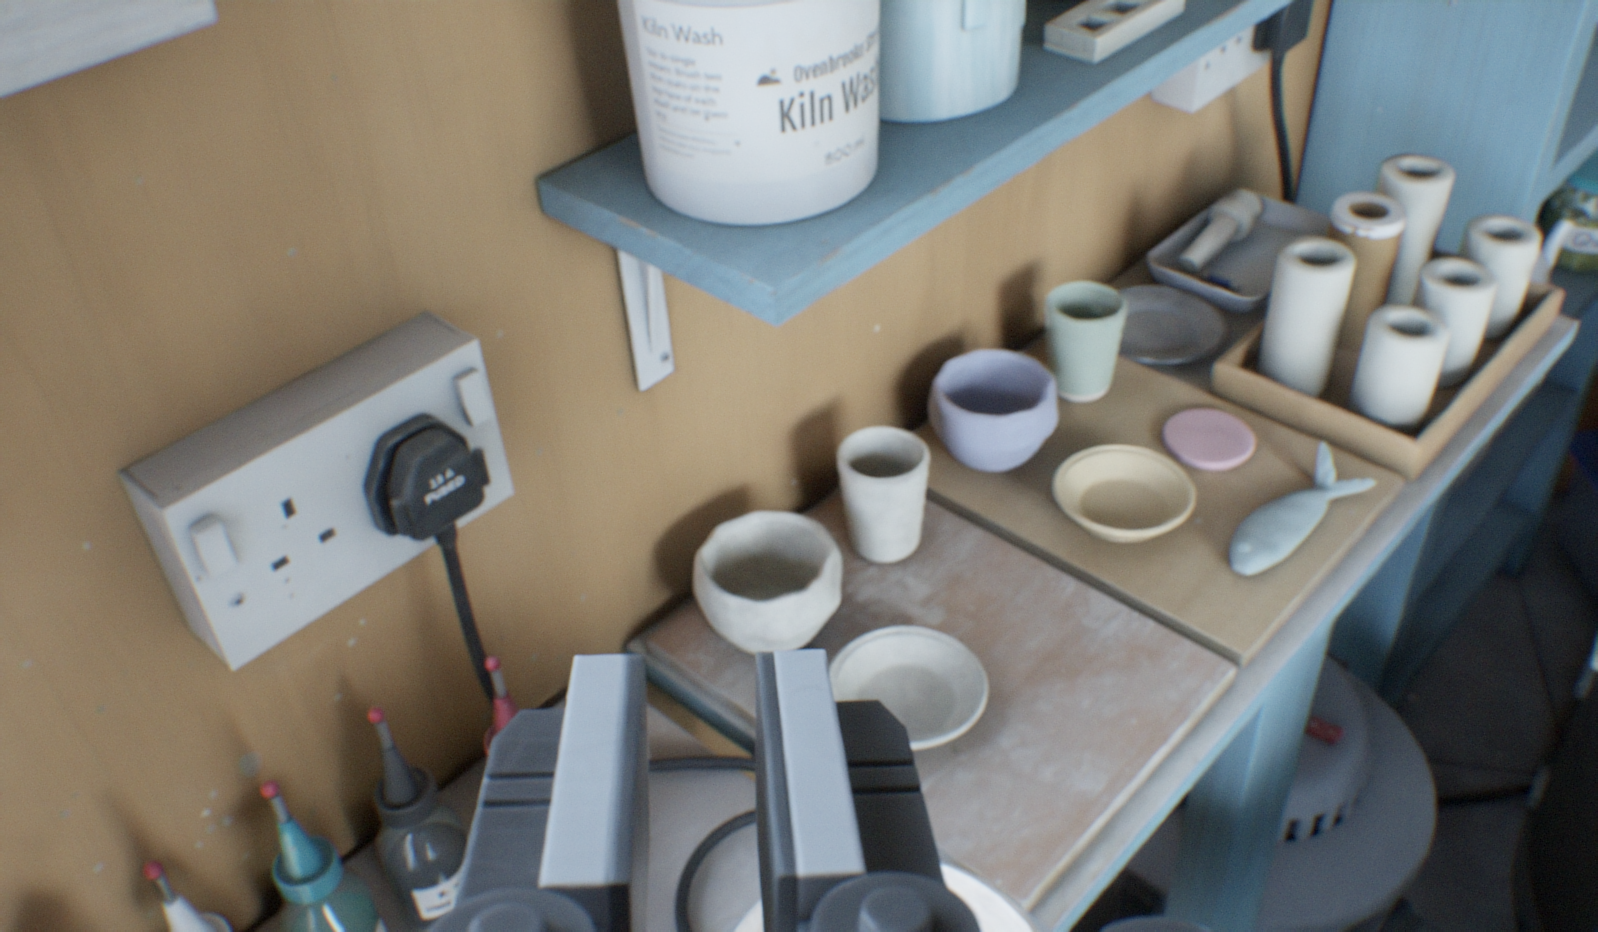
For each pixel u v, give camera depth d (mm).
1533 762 1731
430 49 575
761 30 542
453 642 726
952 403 936
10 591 534
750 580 830
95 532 551
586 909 105
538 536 741
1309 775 1190
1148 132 1067
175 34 467
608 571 797
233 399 572
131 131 498
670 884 703
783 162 580
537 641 775
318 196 564
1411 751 1306
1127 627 809
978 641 805
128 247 515
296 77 537
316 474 574
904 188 619
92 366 523
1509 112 1156
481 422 618
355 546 604
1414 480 916
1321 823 1217
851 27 562
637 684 130
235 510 552
